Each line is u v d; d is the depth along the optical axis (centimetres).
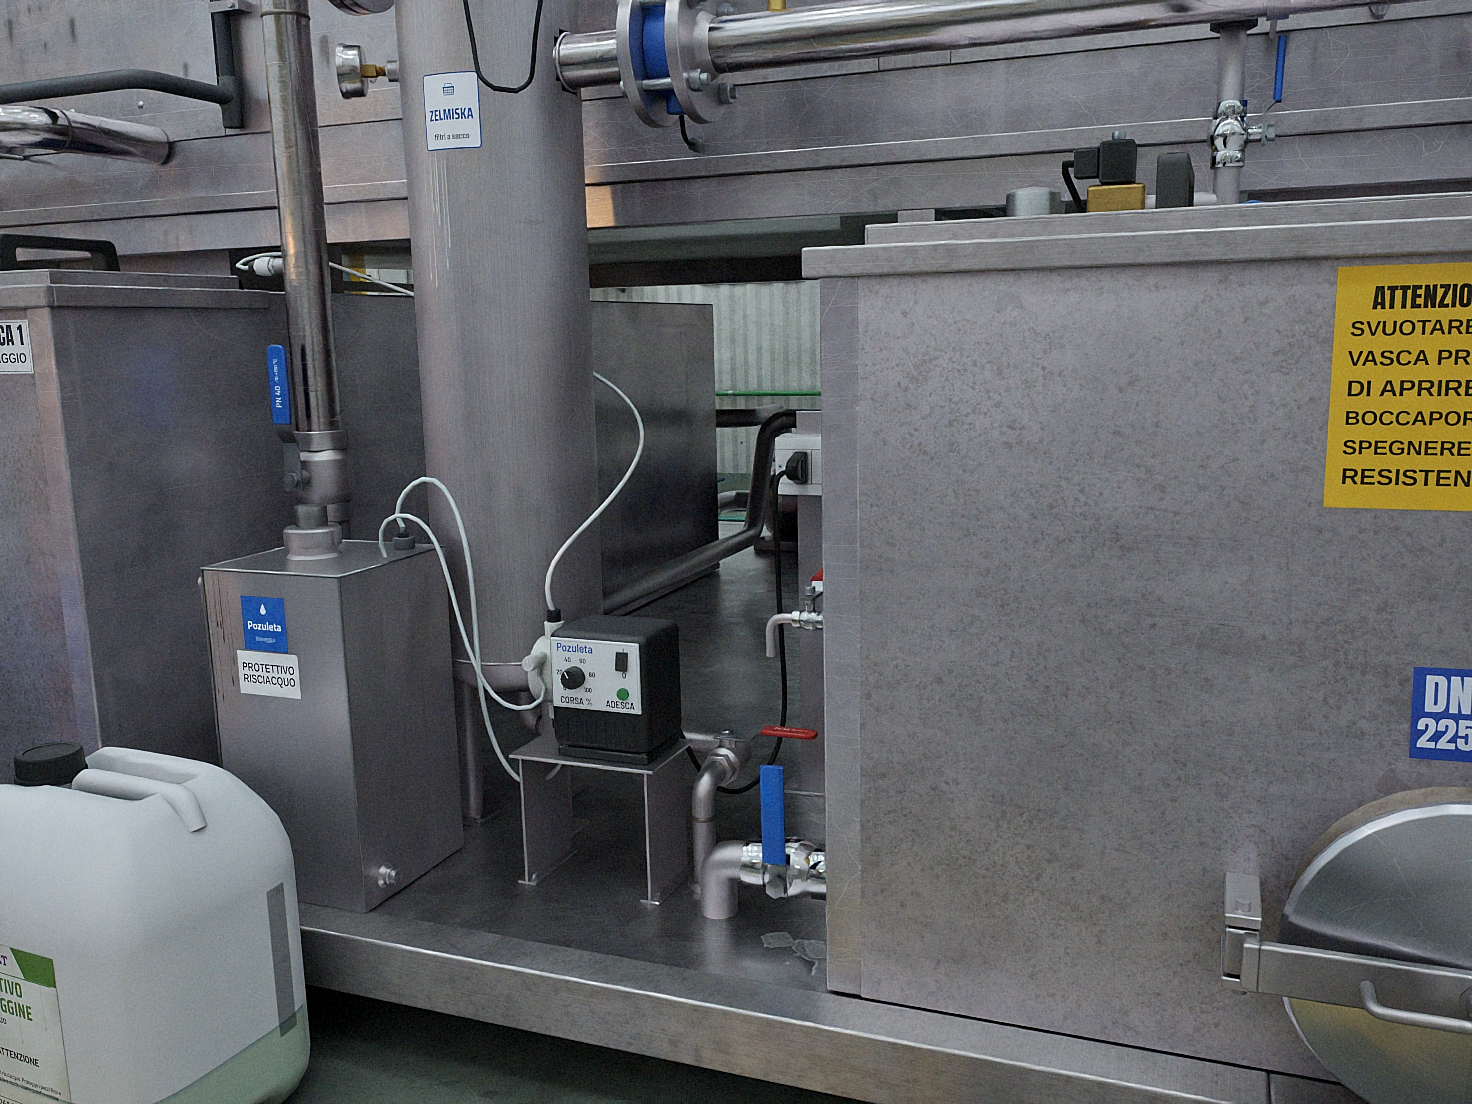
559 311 151.3
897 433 110.0
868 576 113.3
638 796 175.3
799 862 132.8
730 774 147.6
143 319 156.6
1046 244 101.5
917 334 107.9
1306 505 99.0
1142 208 132.6
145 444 157.7
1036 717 109.9
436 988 132.6
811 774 178.4
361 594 137.8
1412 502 96.1
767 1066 119.2
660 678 141.3
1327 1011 97.8
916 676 113.3
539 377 150.7
